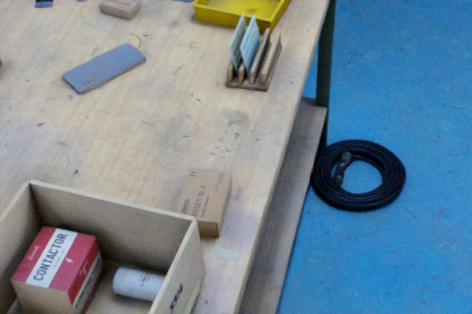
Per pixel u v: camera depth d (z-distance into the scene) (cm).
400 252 223.3
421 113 264.0
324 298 213.2
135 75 151.8
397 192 235.0
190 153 136.1
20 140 140.0
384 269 219.3
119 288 112.8
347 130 259.6
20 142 139.7
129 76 151.7
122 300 114.5
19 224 111.8
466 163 246.8
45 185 111.4
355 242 226.4
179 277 102.6
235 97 146.1
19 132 141.5
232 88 148.0
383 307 210.5
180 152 136.4
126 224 111.6
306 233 229.4
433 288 214.3
